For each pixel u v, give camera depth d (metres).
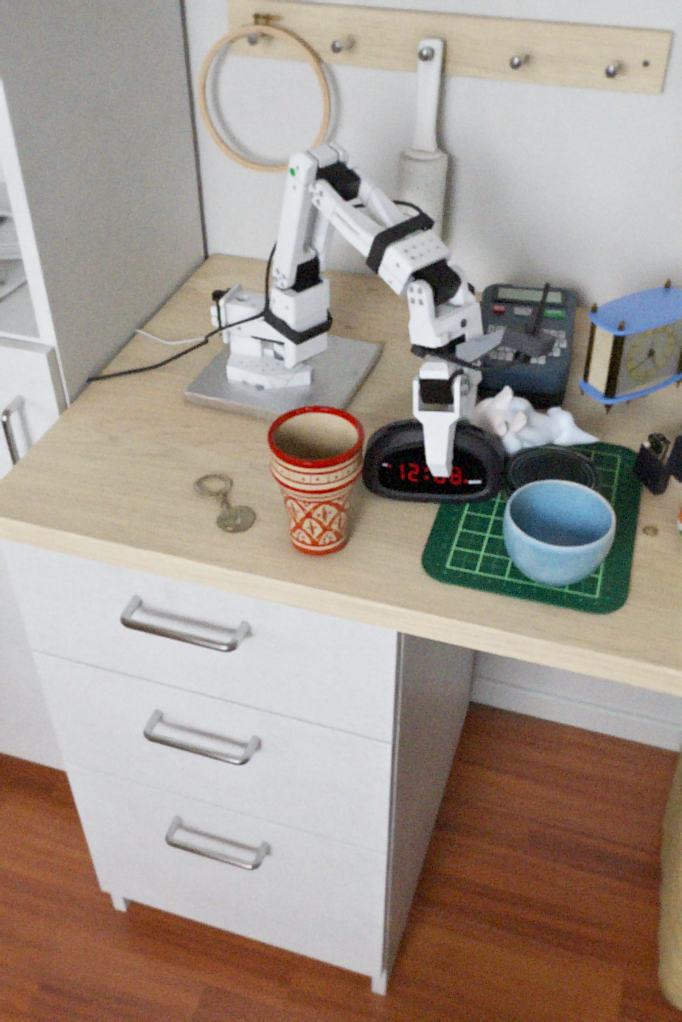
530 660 0.829
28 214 0.947
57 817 1.563
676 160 1.096
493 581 0.861
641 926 1.423
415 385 0.893
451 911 1.442
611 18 1.031
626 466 0.981
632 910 1.441
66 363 1.062
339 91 1.165
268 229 1.304
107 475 0.980
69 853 1.515
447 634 0.841
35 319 1.072
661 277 1.181
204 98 1.176
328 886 1.183
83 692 1.091
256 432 1.033
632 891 1.463
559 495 0.867
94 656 1.043
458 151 1.164
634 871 1.487
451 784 1.604
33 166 0.938
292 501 0.846
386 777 1.013
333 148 0.910
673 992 1.314
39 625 1.039
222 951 1.399
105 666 1.048
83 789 1.224
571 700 1.661
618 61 1.039
